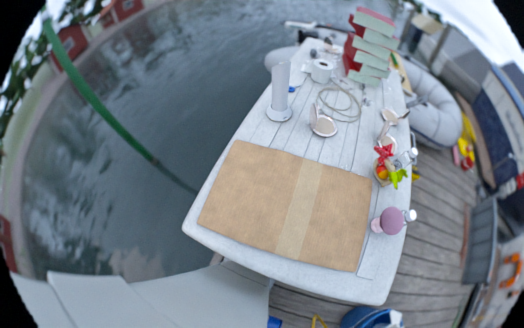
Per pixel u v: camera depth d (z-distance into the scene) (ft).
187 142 5.378
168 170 4.954
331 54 2.033
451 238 2.437
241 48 8.068
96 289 0.256
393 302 2.077
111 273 3.357
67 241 3.447
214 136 5.447
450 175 3.179
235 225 1.092
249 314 0.783
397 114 1.565
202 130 5.568
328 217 1.101
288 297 2.337
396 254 0.978
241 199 1.169
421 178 3.174
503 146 2.318
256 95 6.230
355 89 1.702
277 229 1.079
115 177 4.855
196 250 3.980
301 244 1.035
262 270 0.998
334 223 1.082
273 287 2.421
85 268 3.166
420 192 3.028
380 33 1.098
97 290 0.256
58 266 2.648
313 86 1.678
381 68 1.460
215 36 9.219
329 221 1.089
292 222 1.098
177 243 4.033
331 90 1.672
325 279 0.952
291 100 1.578
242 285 1.333
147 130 5.704
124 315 0.258
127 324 0.230
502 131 2.316
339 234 1.051
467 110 4.930
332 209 1.123
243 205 1.149
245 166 1.273
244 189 1.198
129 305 0.324
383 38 1.136
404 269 2.355
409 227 2.718
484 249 1.464
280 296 2.348
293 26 3.609
